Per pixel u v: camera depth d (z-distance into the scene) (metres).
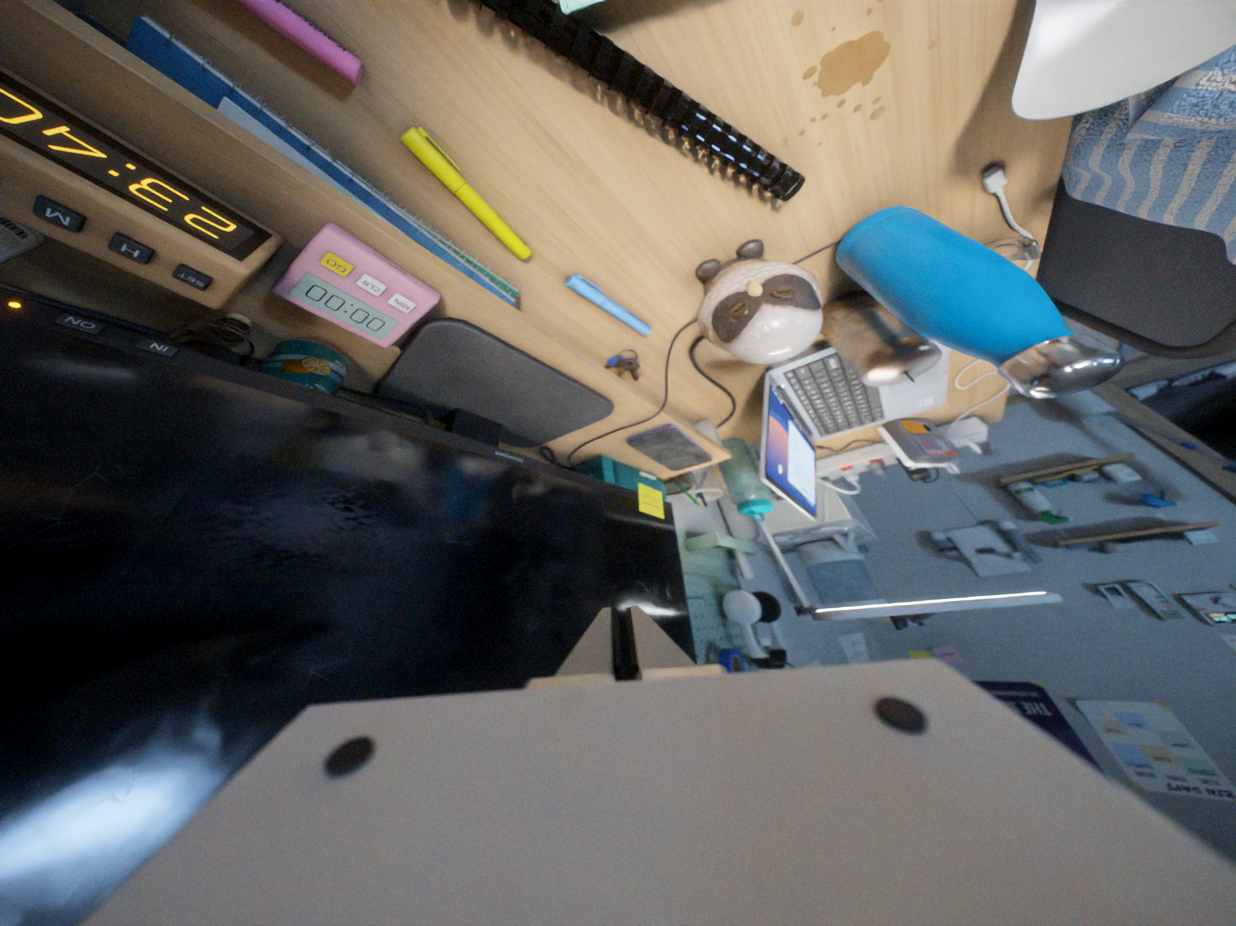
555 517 0.344
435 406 0.400
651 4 0.214
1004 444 1.771
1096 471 1.550
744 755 0.051
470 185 0.293
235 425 0.202
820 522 0.909
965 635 1.565
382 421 0.264
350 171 0.266
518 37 0.222
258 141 0.200
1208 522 1.258
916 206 0.334
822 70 0.245
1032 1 0.224
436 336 0.309
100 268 0.247
